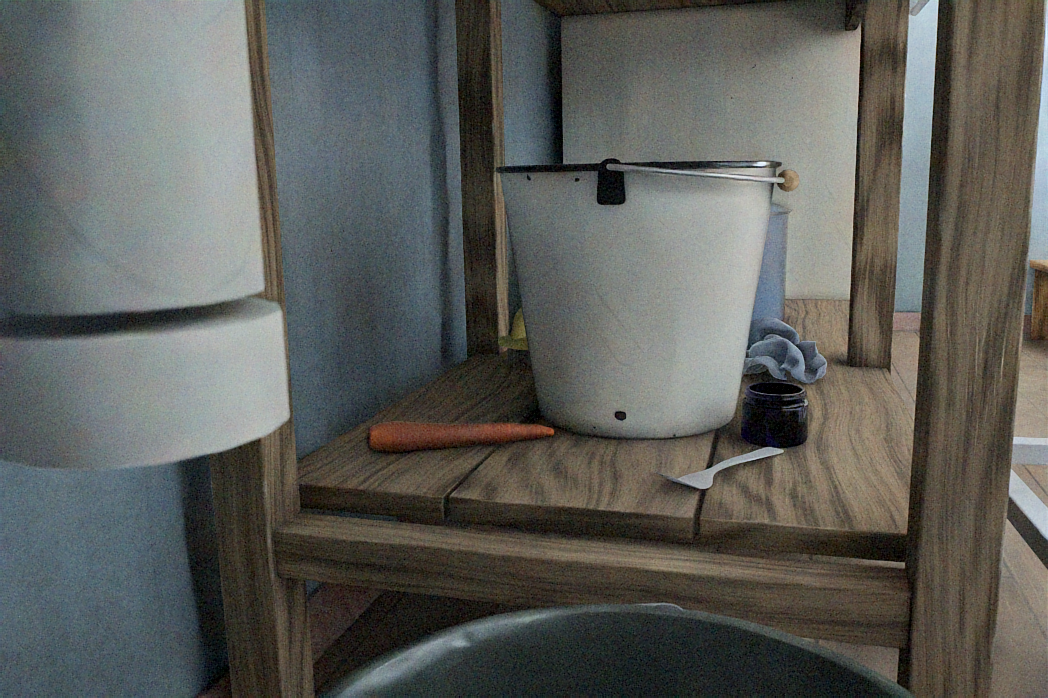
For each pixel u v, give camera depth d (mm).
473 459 782
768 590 588
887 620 570
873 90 1049
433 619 970
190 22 198
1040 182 2467
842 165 1648
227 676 767
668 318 786
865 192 1072
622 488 702
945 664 559
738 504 662
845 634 579
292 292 868
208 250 207
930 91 2502
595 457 780
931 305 531
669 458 773
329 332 942
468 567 647
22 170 190
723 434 840
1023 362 2169
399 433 794
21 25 184
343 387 976
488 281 1227
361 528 689
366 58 1005
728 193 768
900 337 2525
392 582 668
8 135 190
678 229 762
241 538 693
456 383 1071
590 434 838
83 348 193
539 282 827
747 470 737
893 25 1030
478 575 646
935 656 560
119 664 648
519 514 679
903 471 725
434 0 1193
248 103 221
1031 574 1040
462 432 806
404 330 1132
